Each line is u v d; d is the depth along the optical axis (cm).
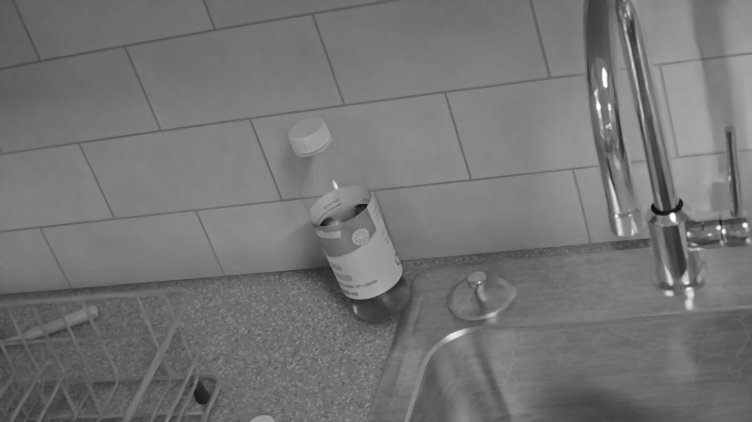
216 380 120.8
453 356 120.6
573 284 120.7
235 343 128.8
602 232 124.3
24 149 135.0
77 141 132.6
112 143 131.7
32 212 140.3
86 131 131.5
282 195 130.6
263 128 126.1
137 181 134.0
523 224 125.9
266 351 126.3
